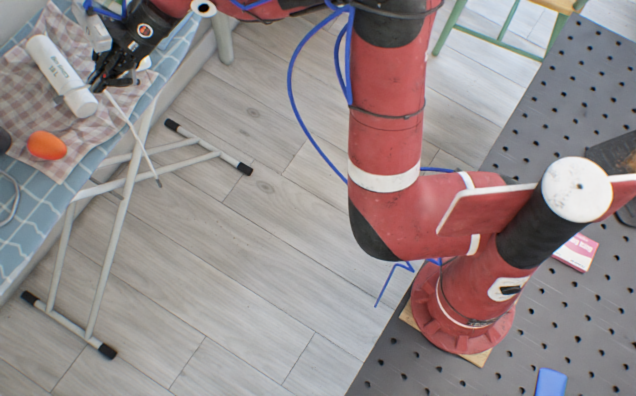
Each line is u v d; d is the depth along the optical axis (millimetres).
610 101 1554
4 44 1404
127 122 1338
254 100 2354
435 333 1322
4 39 1484
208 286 2109
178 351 2033
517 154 1495
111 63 1160
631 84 1573
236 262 2141
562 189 786
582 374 1325
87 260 2123
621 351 1345
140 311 2072
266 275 2129
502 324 1334
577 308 1373
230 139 2296
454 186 1033
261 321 2076
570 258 1392
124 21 1095
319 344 2058
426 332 1322
